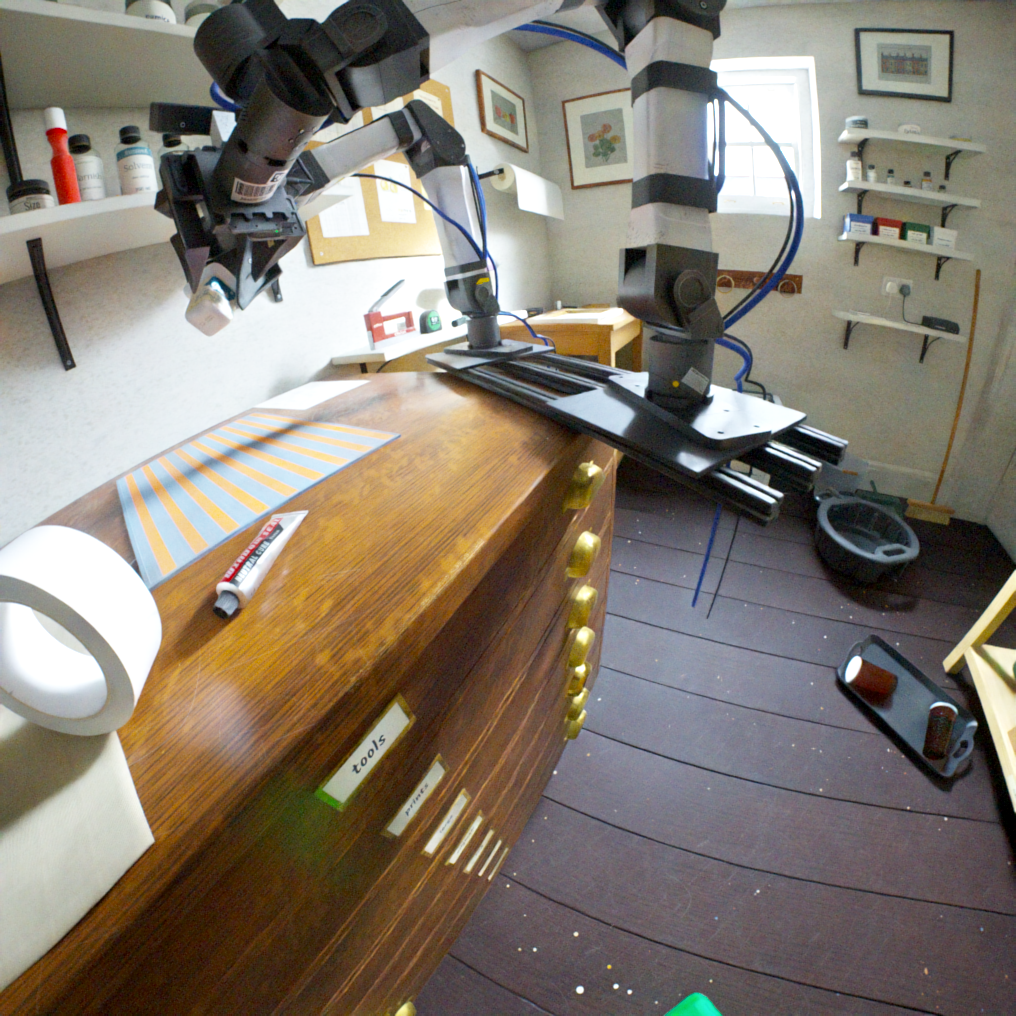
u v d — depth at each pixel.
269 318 0.747
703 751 0.769
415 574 0.225
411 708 0.226
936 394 1.169
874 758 0.594
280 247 0.288
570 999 0.349
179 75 0.318
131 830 0.082
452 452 0.374
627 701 0.939
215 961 0.086
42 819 0.072
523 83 1.337
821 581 1.152
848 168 0.918
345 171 0.410
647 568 1.386
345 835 0.178
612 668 1.041
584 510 0.491
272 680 0.161
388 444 0.415
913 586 0.998
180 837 0.087
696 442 0.278
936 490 1.203
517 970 0.408
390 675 0.182
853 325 1.241
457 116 1.062
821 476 1.508
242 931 0.104
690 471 0.245
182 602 0.213
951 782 0.446
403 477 0.339
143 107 0.346
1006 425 0.913
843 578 1.134
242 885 0.111
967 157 0.612
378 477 0.346
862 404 1.425
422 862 0.272
